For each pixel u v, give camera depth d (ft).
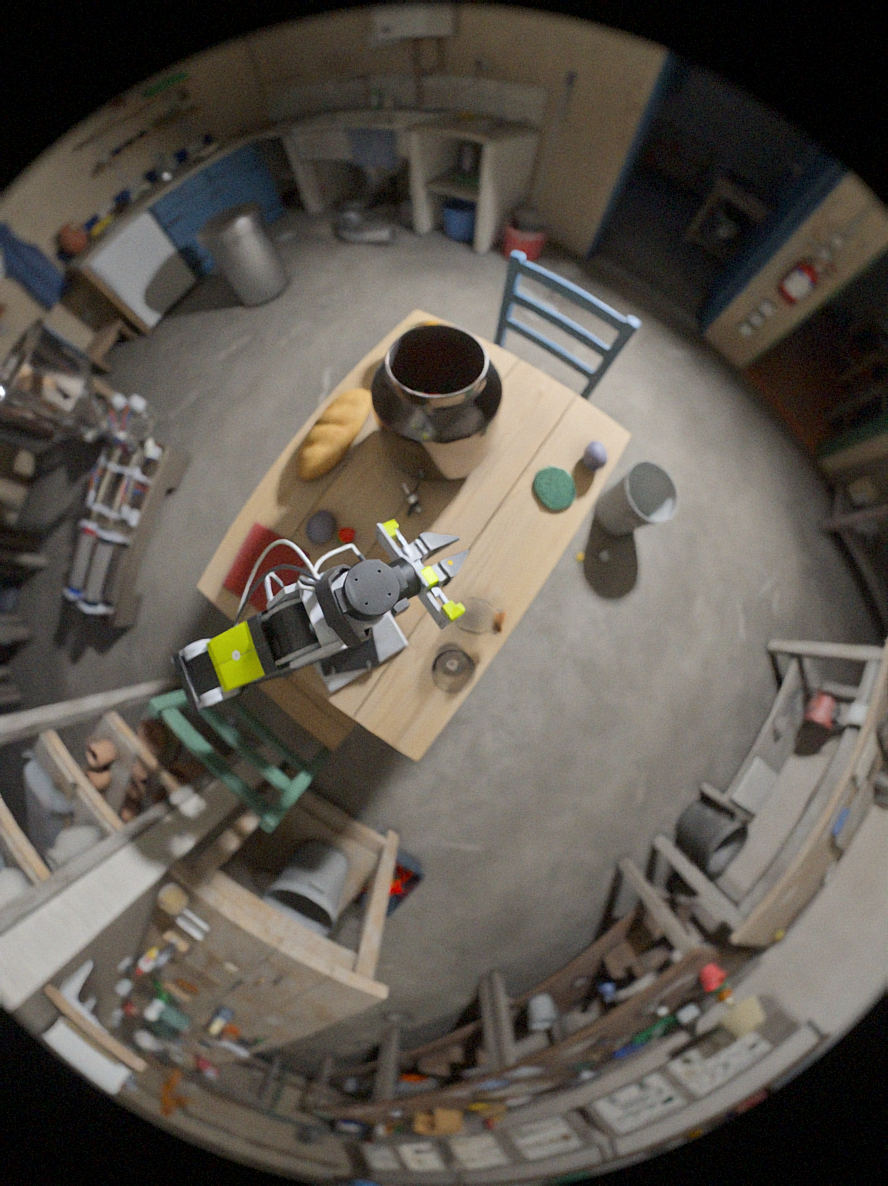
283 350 4.962
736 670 4.707
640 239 5.107
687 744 4.671
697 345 4.951
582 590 4.776
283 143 3.409
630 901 4.547
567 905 4.568
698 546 4.790
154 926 1.724
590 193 3.308
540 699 4.725
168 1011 1.499
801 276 1.826
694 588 4.766
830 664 4.674
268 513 2.351
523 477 2.349
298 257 5.083
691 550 4.787
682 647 4.733
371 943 2.394
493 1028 3.059
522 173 3.287
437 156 3.104
